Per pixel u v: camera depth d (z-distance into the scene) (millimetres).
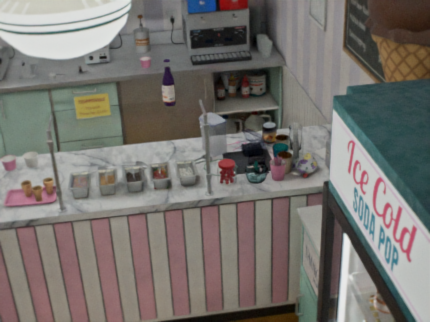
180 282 3529
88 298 3494
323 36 3918
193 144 3780
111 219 3280
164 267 3467
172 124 5073
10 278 3363
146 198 3285
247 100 5298
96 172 3409
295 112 4780
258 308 3752
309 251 2912
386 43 2086
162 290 3538
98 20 1308
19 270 3347
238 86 5485
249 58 4949
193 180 3356
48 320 3527
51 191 3353
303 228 2979
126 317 3592
